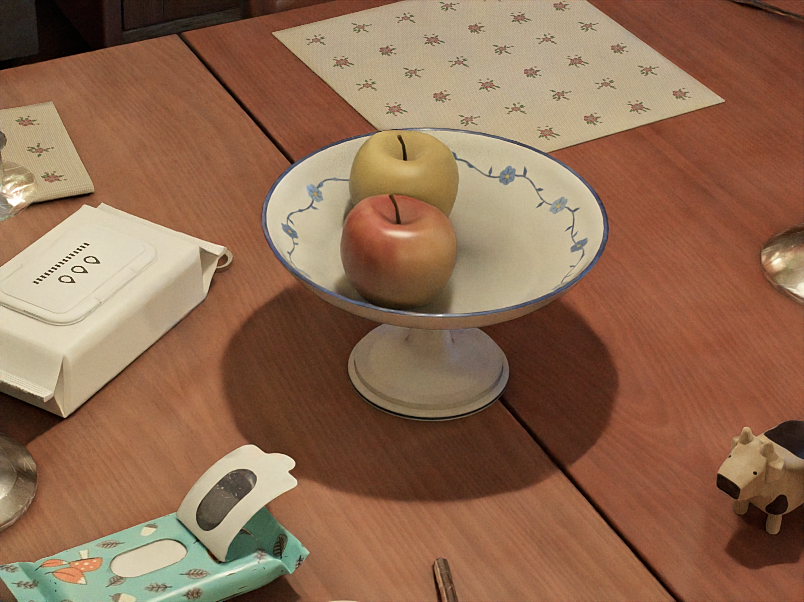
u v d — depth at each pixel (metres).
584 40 1.780
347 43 1.763
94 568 1.183
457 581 1.217
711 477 1.302
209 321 1.426
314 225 1.348
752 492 1.223
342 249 1.275
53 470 1.290
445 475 1.297
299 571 1.220
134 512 1.260
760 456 1.218
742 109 1.691
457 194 1.393
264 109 1.669
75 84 1.695
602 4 1.840
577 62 1.748
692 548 1.246
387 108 1.673
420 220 1.265
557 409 1.355
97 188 1.564
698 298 1.465
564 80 1.721
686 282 1.481
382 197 1.282
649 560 1.237
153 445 1.313
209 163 1.598
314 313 1.437
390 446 1.319
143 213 1.537
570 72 1.733
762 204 1.571
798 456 1.238
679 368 1.396
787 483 1.234
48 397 1.297
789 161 1.624
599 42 1.777
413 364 1.361
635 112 1.679
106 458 1.301
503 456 1.314
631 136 1.650
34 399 1.329
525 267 1.333
